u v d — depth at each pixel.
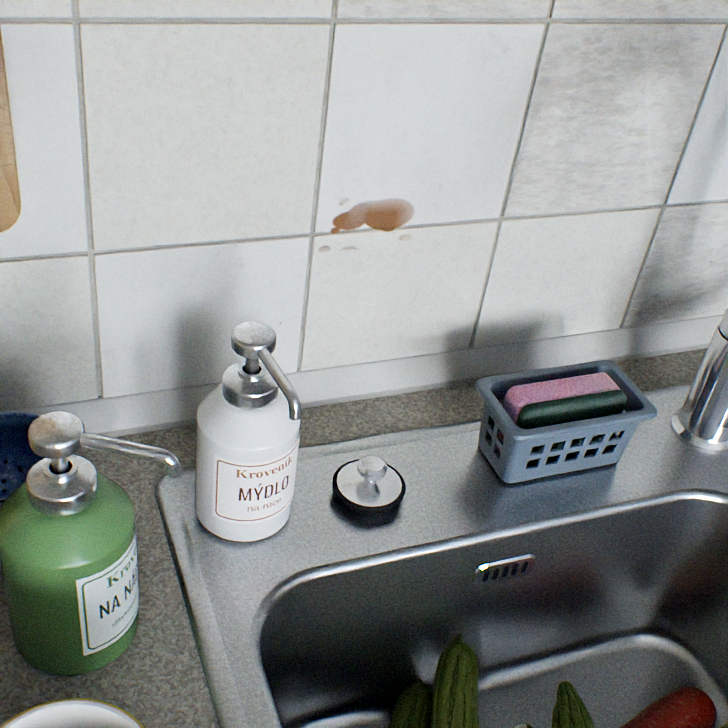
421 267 0.727
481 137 0.672
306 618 0.644
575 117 0.691
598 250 0.784
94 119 0.565
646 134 0.724
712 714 0.737
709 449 0.766
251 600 0.598
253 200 0.638
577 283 0.799
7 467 0.644
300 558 0.630
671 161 0.751
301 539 0.643
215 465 0.593
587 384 0.712
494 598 0.715
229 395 0.578
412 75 0.622
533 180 0.713
